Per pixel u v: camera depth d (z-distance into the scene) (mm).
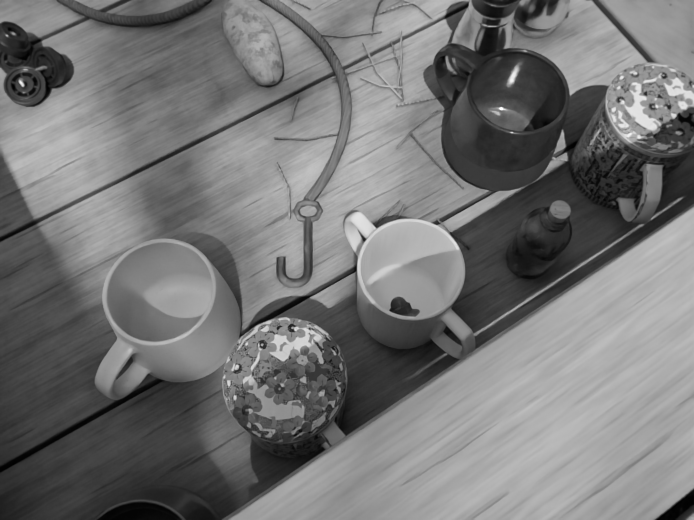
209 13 723
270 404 469
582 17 720
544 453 258
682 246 288
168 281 599
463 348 516
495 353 272
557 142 604
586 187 633
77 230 633
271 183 650
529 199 643
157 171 655
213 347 540
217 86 690
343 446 259
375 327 552
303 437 465
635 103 555
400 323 513
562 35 712
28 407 575
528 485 254
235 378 476
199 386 580
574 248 625
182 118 677
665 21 720
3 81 693
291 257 623
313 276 616
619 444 259
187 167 656
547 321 276
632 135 547
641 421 262
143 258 544
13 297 610
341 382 476
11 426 569
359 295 539
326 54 693
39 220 642
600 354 272
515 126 664
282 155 661
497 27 619
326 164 648
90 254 624
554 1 658
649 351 272
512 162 590
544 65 592
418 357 589
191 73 696
